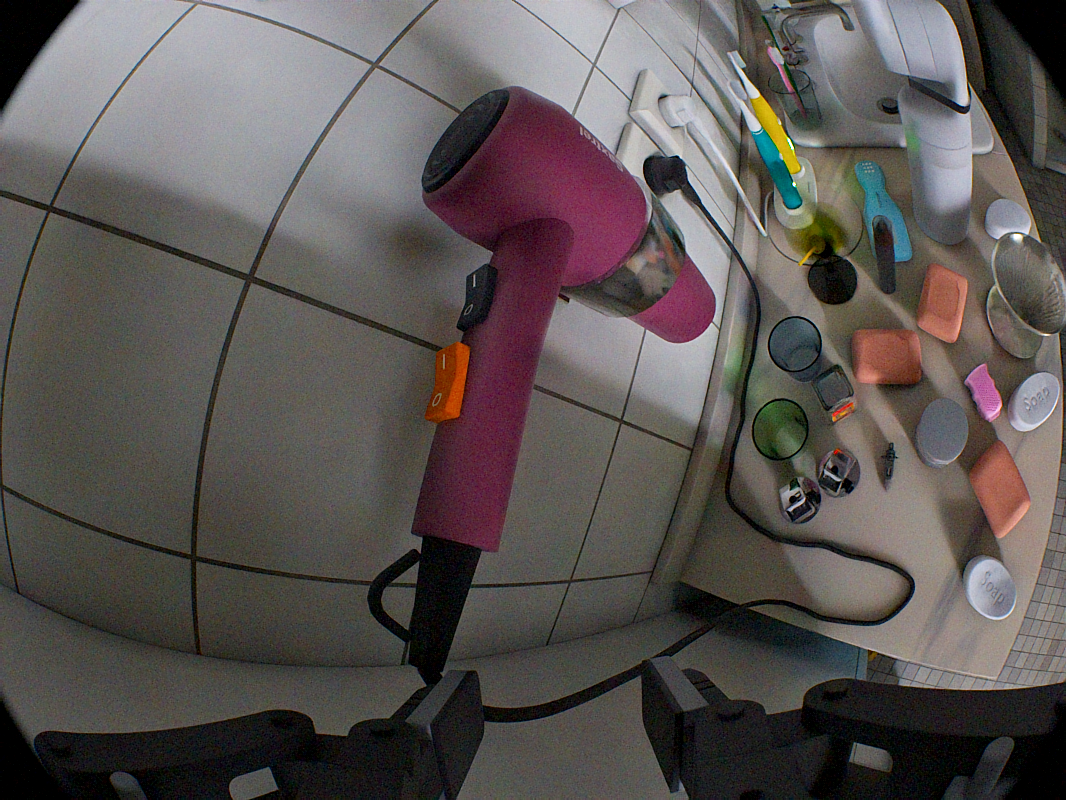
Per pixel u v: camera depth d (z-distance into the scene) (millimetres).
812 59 416
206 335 149
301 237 173
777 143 402
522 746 190
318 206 175
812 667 344
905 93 171
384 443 224
